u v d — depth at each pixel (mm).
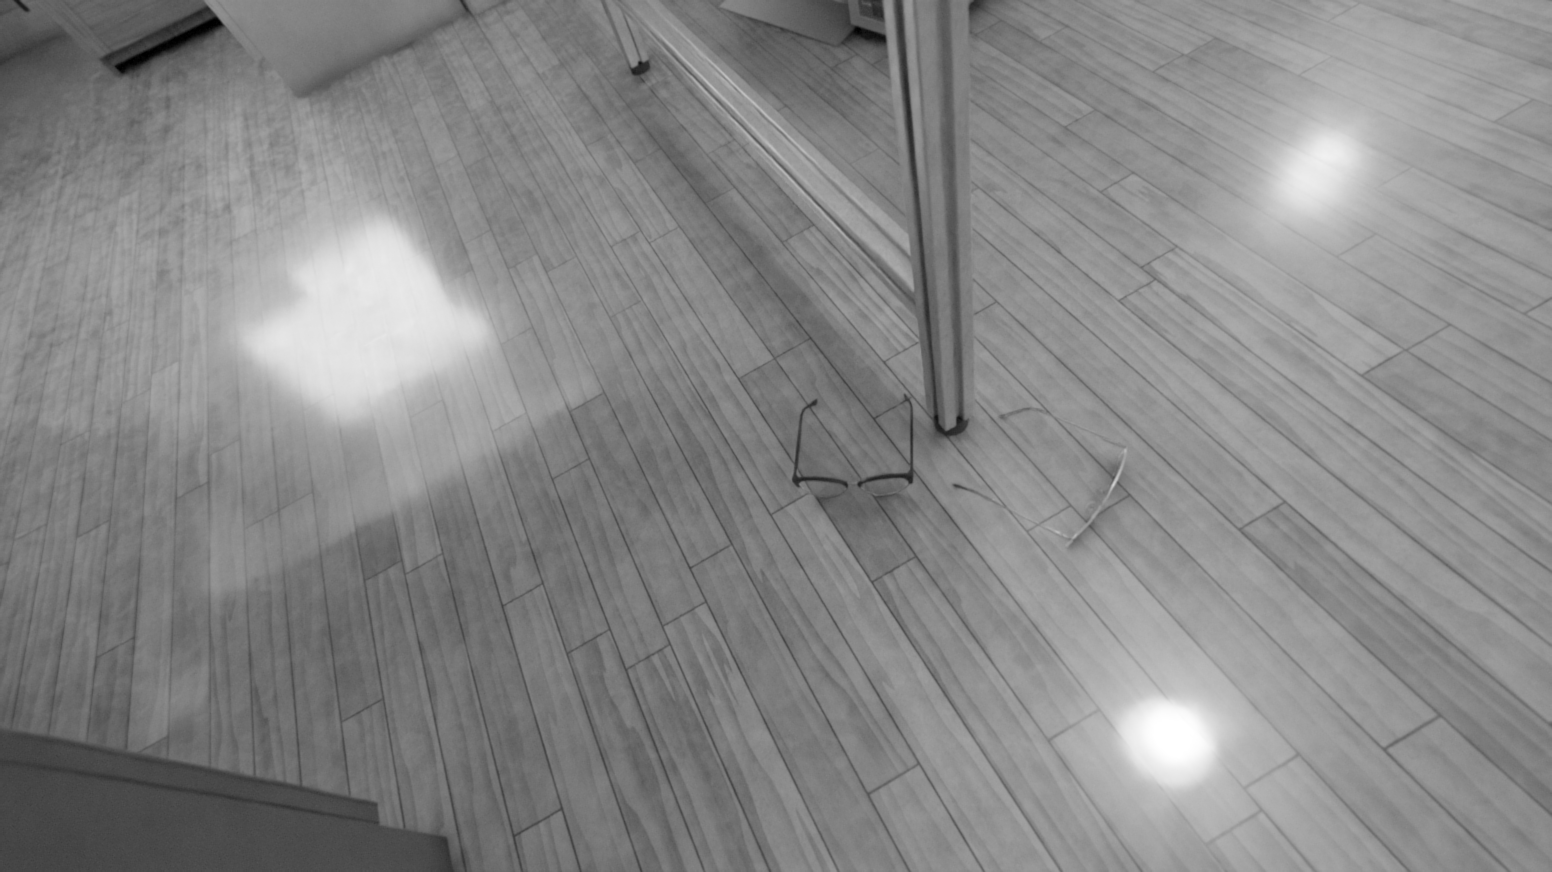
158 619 1048
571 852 743
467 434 1091
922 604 790
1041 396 887
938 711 729
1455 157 921
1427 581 683
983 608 771
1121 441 831
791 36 1451
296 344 1316
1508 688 627
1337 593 696
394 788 826
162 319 1471
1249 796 630
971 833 666
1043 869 639
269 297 1418
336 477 1111
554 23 1738
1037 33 1263
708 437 978
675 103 1425
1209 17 1175
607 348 1113
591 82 1548
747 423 974
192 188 1746
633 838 735
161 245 1634
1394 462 746
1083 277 965
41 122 2206
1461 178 903
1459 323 807
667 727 787
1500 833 581
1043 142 1118
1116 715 688
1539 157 892
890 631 783
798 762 736
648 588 881
